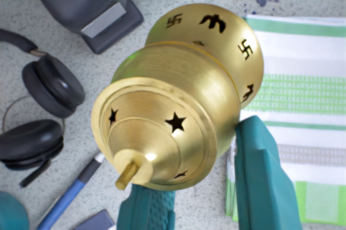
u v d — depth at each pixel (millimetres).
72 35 399
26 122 405
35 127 363
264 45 372
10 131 370
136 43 397
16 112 405
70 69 401
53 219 396
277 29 366
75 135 404
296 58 378
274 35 369
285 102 378
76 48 400
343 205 378
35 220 409
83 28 314
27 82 334
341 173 377
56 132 360
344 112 376
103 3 301
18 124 405
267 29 366
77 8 294
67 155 405
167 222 183
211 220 402
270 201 127
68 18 298
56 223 409
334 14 389
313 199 382
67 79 351
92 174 395
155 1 395
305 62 378
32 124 377
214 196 401
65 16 297
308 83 377
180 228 404
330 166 376
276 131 384
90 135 403
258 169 140
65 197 394
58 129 366
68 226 408
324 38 369
